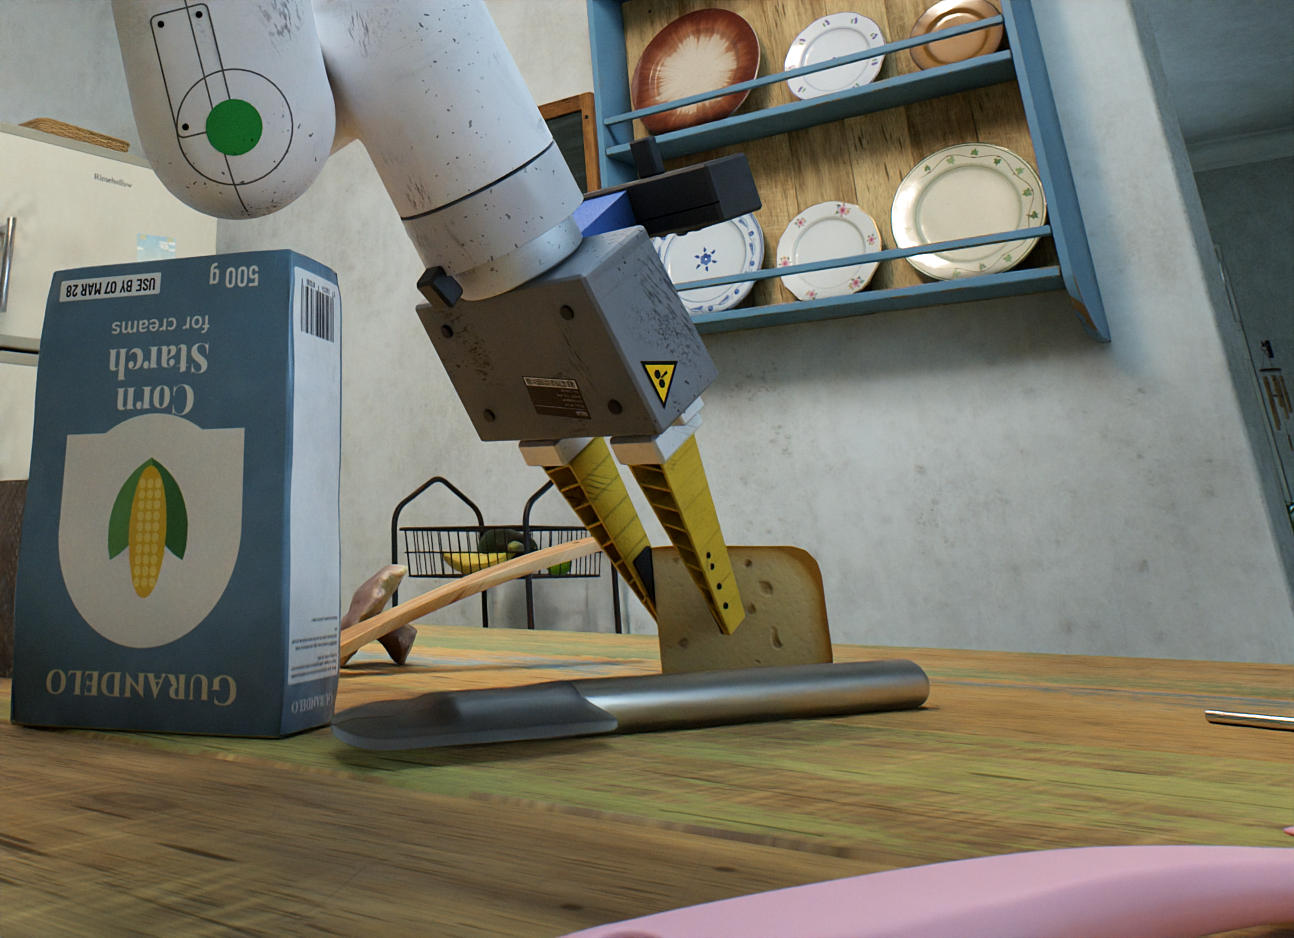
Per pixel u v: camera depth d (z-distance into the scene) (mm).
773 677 422
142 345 443
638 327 492
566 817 268
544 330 511
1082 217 2096
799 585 528
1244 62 6445
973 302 2176
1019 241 2098
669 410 488
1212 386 1904
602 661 651
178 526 413
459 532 2780
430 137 507
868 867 225
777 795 290
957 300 2163
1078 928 153
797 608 525
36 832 255
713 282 2390
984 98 2253
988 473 2082
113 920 194
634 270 501
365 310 3175
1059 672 583
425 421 2937
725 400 2438
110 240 3070
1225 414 1882
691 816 267
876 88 2275
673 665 533
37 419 448
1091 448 1990
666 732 391
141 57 460
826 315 2298
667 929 148
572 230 527
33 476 440
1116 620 1902
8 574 583
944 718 426
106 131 4006
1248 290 7440
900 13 2408
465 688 523
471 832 254
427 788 304
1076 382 2031
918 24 2363
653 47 2763
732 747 361
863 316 2300
